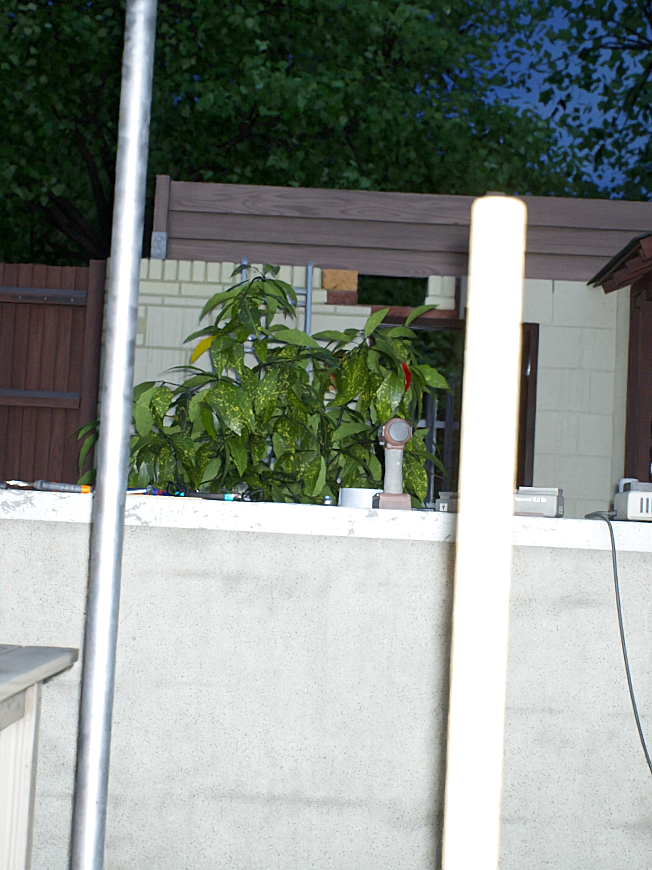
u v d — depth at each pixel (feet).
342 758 9.557
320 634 9.609
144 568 9.651
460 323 23.976
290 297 23.996
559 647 9.599
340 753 9.558
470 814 3.216
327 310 23.995
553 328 23.962
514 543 9.549
